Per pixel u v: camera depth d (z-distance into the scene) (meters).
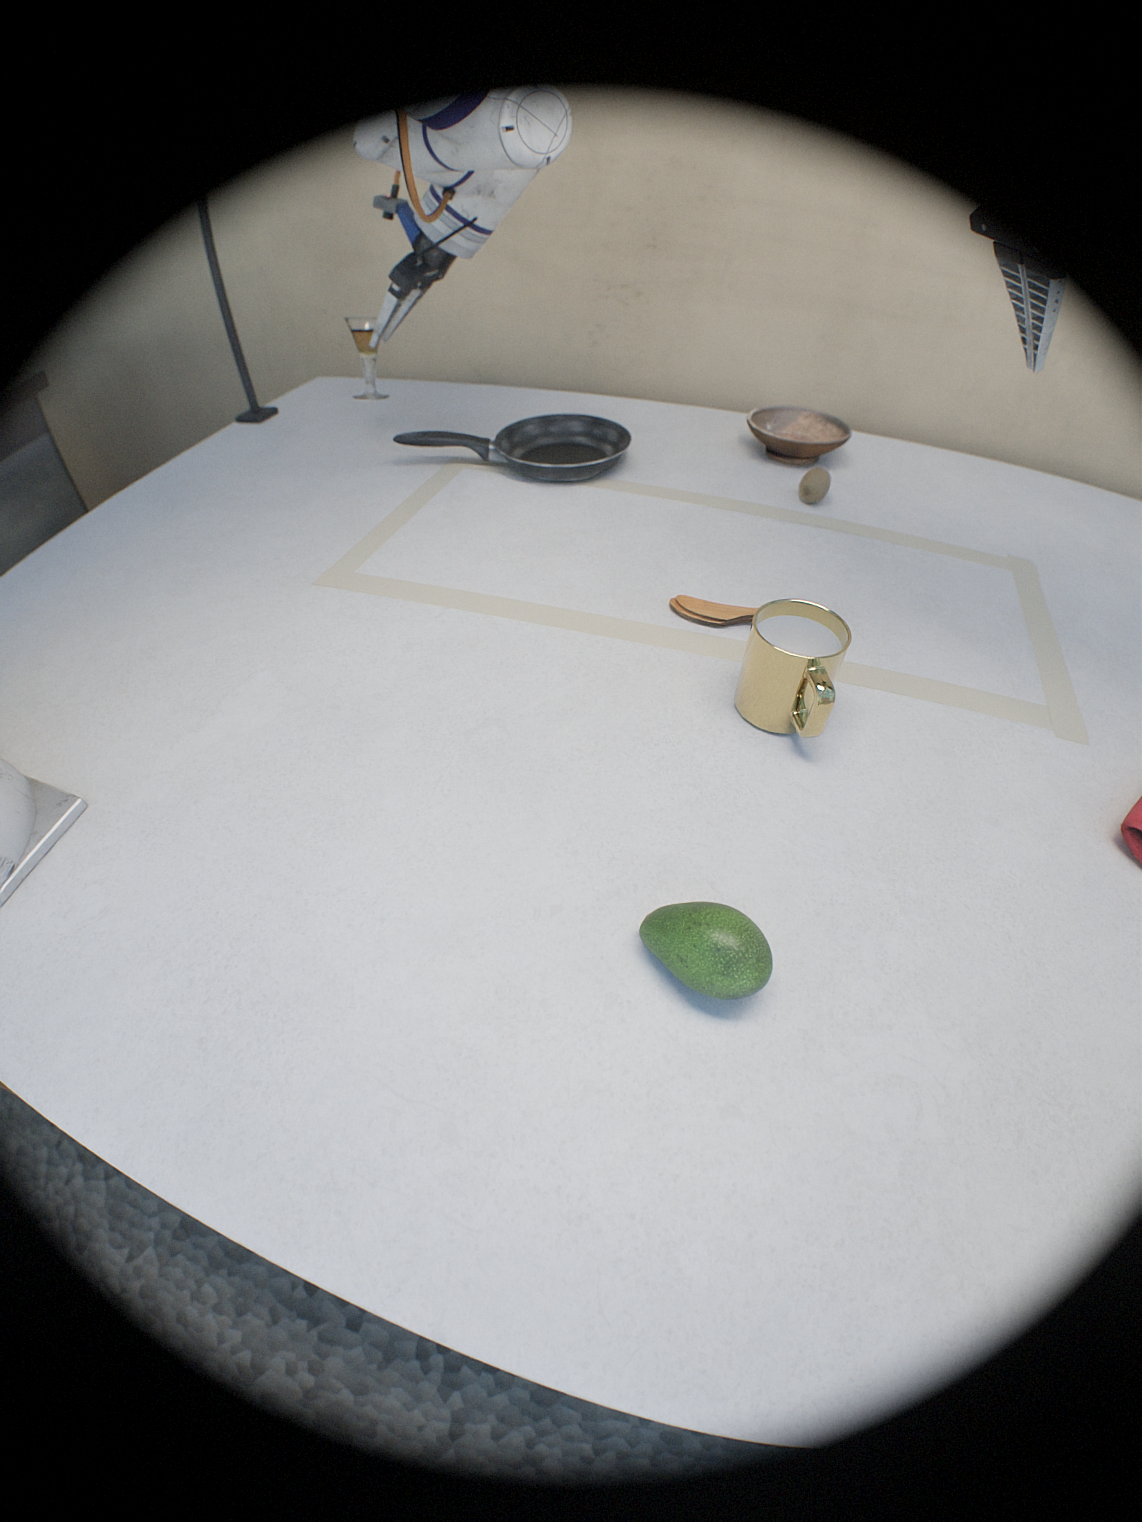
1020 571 0.733
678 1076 0.363
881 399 1.003
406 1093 0.356
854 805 0.494
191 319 1.258
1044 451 0.962
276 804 0.495
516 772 0.517
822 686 0.468
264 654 0.620
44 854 0.459
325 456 0.948
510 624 0.649
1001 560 0.749
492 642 0.629
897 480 0.893
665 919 0.386
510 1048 0.374
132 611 0.680
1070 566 0.749
